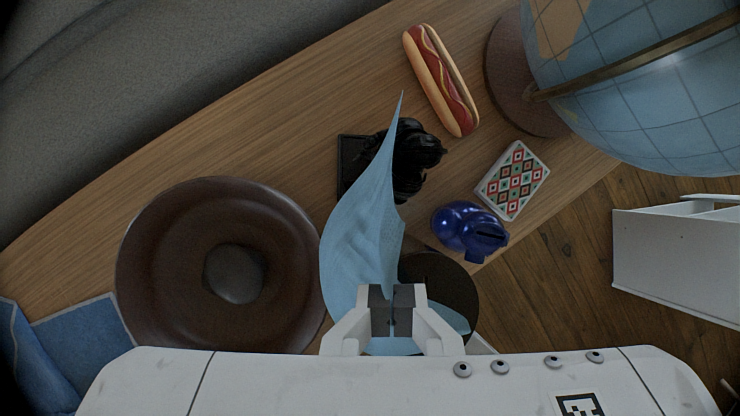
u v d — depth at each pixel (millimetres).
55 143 368
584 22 220
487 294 1329
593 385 101
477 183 470
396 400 101
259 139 419
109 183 389
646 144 242
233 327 406
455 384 105
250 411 97
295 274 416
